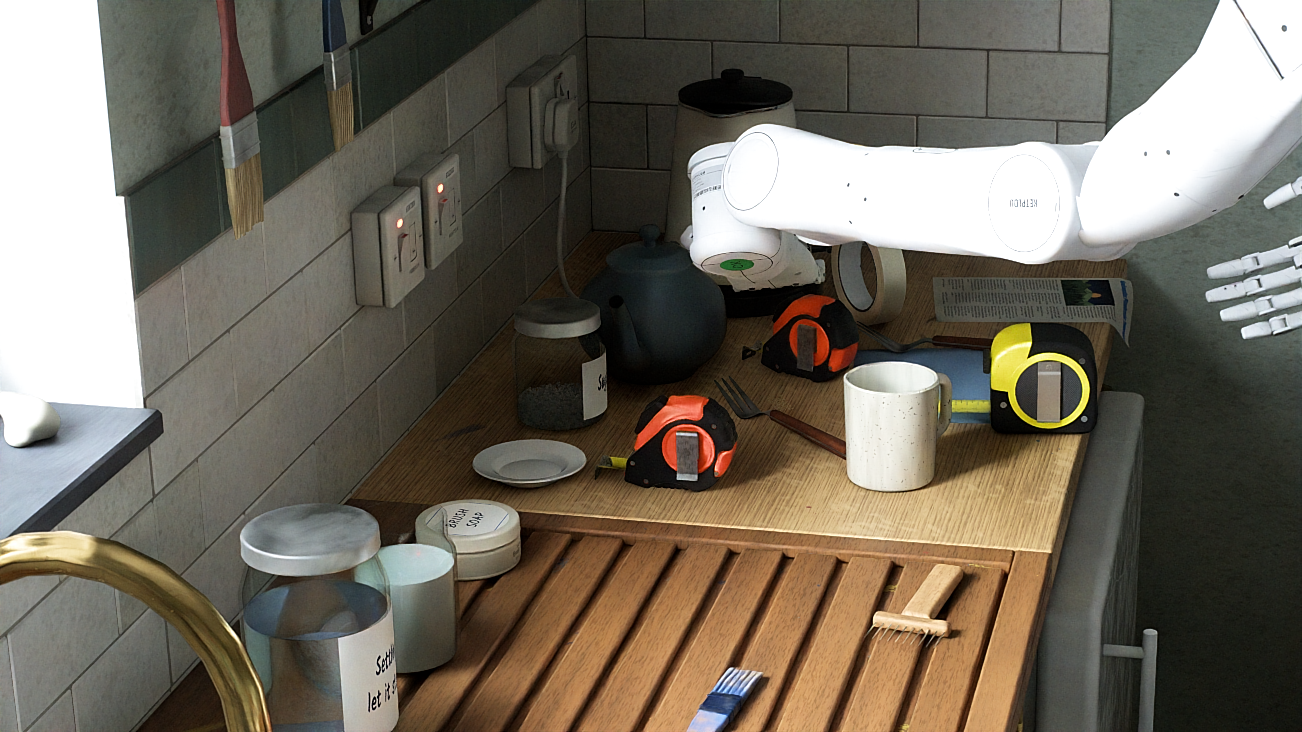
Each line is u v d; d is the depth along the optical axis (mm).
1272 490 2900
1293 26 1683
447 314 2491
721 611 2029
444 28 2429
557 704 1887
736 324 2661
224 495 1989
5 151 1798
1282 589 2937
